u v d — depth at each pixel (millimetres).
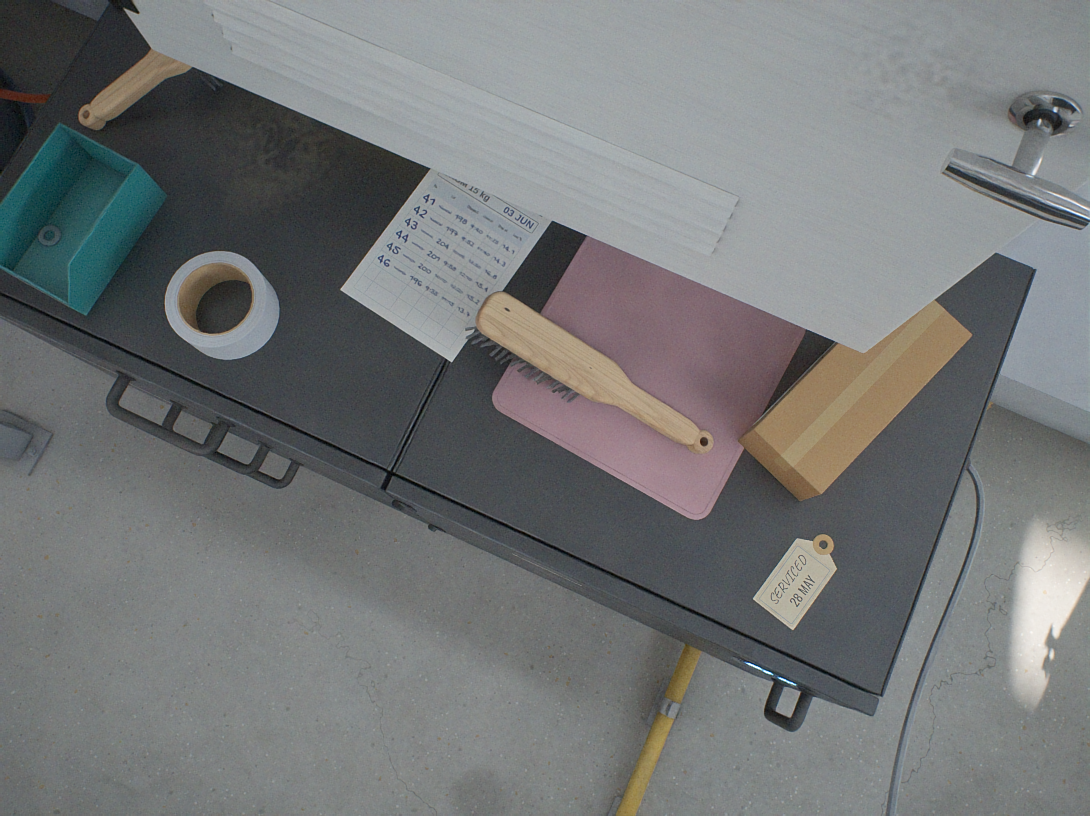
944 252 587
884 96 473
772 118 533
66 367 1568
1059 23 384
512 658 1471
